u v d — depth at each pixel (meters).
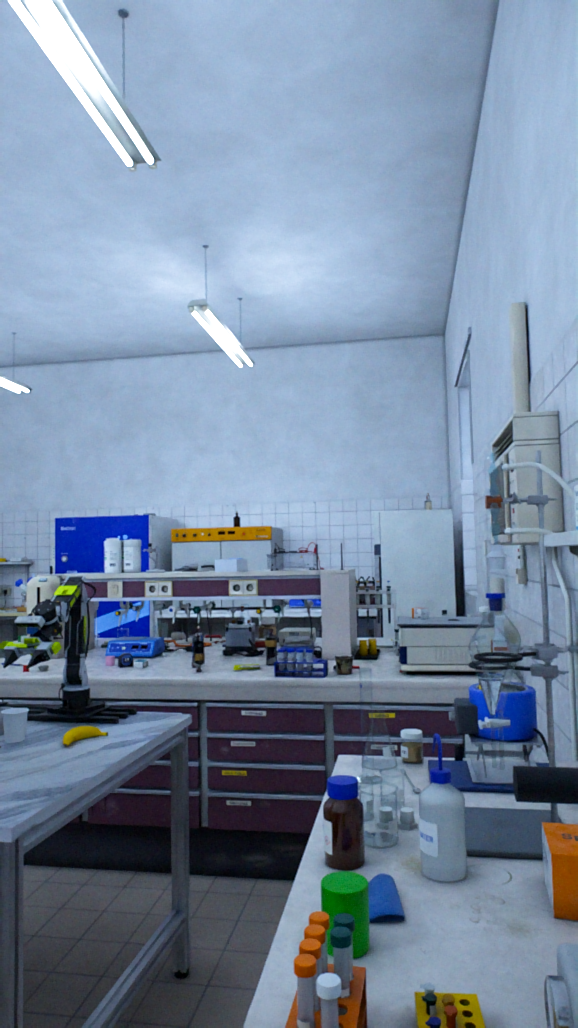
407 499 7.358
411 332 7.328
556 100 1.966
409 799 1.464
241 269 5.645
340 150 4.022
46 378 8.164
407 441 7.404
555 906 0.975
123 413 7.973
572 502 1.895
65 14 2.302
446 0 2.950
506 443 2.421
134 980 1.963
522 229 2.570
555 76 1.969
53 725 2.319
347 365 7.565
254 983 2.298
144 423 7.922
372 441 7.467
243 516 7.650
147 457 7.890
